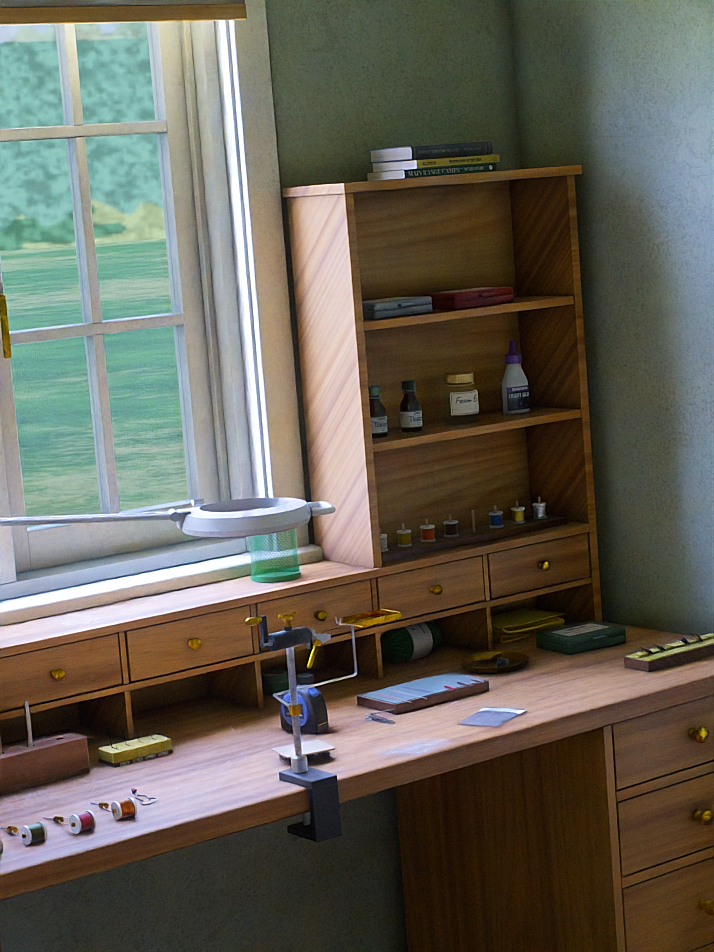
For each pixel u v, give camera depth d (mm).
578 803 3395
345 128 3680
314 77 3635
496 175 3632
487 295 3668
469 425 3682
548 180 3780
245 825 2893
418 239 3748
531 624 3803
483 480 3871
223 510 2909
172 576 3480
